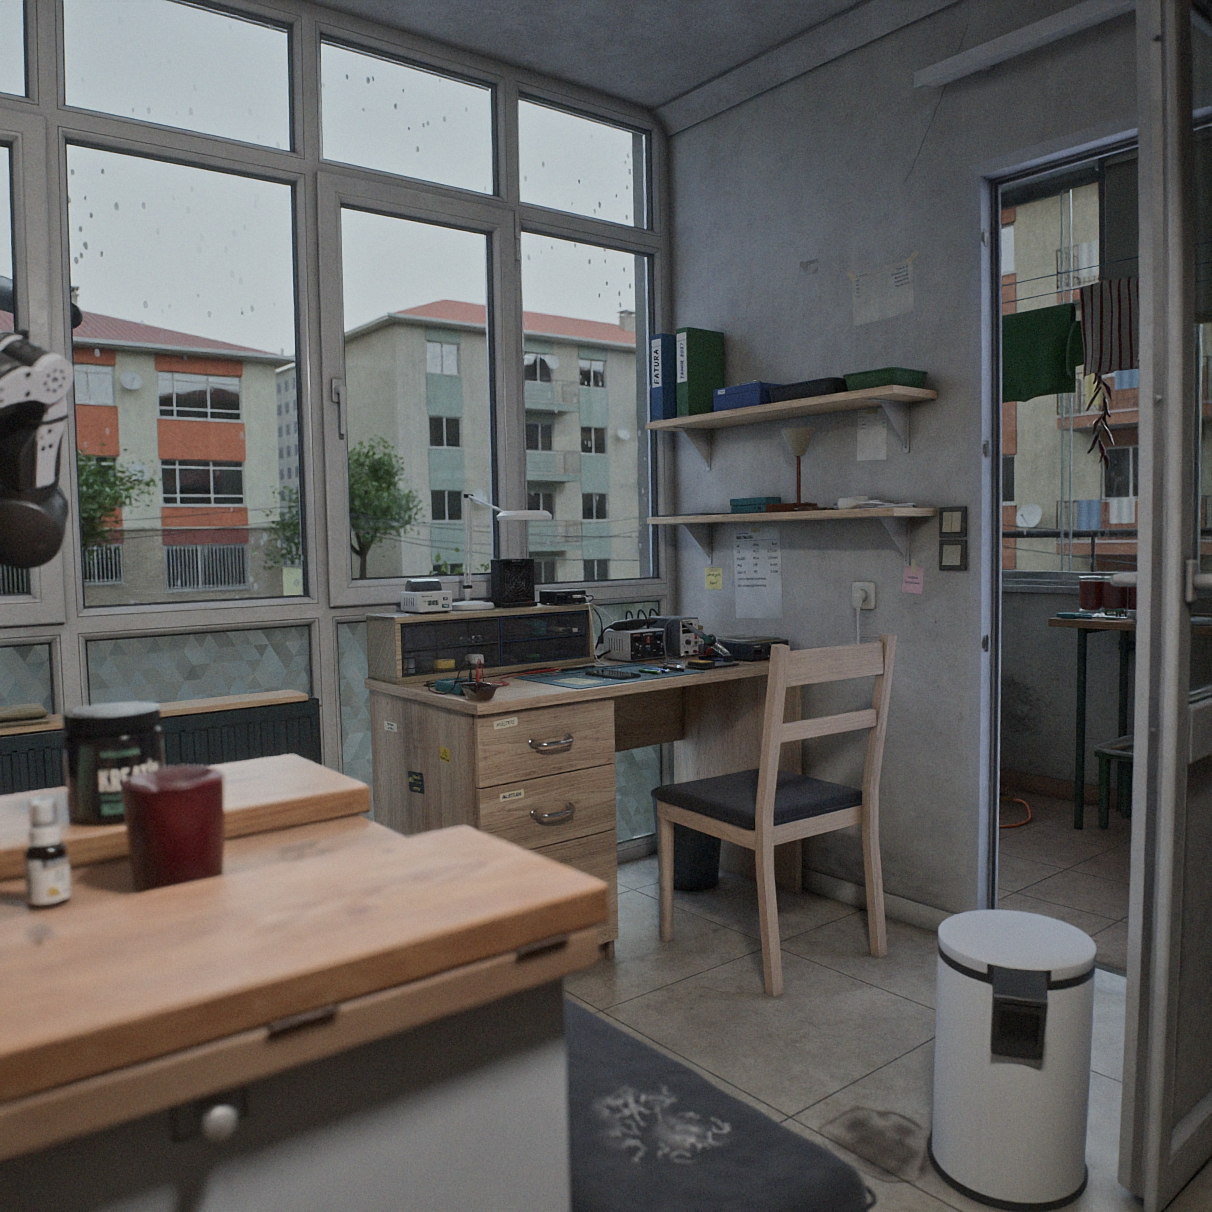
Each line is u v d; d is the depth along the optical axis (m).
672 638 3.221
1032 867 3.371
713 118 3.352
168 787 0.918
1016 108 2.516
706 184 3.397
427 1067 0.781
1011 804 4.165
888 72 2.806
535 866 0.901
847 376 2.768
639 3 2.763
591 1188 1.057
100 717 1.041
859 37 2.853
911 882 2.909
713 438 3.444
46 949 0.722
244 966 0.692
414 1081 0.775
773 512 2.985
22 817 1.085
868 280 2.906
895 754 2.930
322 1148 0.729
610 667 2.987
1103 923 2.866
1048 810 4.060
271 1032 0.675
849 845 3.081
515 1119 0.835
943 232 2.705
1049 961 1.622
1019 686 4.373
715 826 2.614
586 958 0.840
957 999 1.690
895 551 2.891
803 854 3.230
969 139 2.625
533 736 2.504
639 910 3.071
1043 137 2.466
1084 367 3.568
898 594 2.891
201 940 0.739
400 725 2.720
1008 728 4.425
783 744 3.185
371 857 0.934
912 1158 1.798
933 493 2.781
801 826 2.580
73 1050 0.598
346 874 0.886
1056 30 2.296
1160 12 1.496
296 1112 0.716
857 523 2.991
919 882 2.887
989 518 2.693
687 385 3.263
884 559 2.923
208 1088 0.649
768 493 3.261
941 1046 1.740
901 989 2.488
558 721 2.549
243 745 2.523
